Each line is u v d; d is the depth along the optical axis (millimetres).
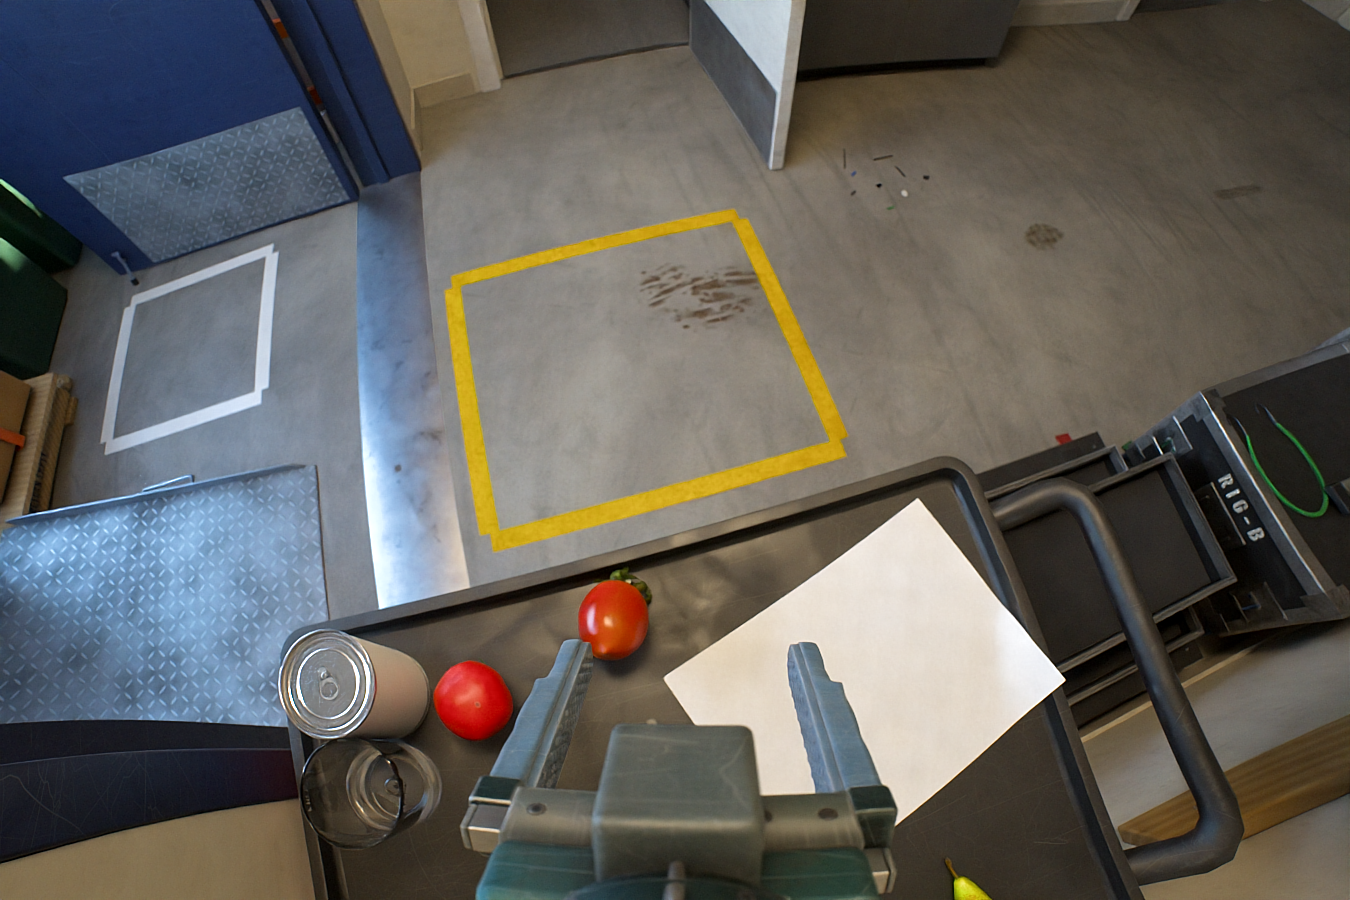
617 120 2056
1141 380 1600
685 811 106
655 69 2189
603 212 1865
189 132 1496
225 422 1593
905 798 457
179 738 606
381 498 1487
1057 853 427
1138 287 1746
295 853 466
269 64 1408
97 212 1612
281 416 1596
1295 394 1094
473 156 2001
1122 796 749
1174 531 1087
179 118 1451
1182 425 1169
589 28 2338
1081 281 1751
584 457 1530
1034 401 1575
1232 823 383
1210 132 2107
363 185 1970
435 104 2143
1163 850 399
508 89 2163
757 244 1799
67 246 1855
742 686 502
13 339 1580
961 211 1865
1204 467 1128
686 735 131
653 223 1841
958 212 1862
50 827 279
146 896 319
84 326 1771
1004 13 1957
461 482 1508
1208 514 1136
